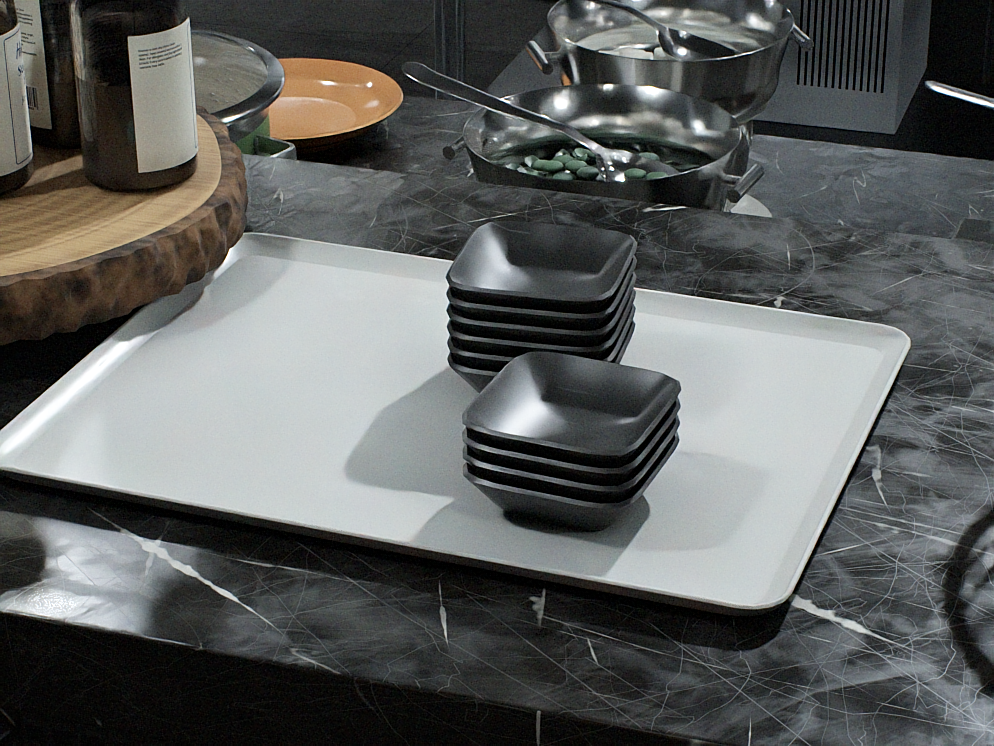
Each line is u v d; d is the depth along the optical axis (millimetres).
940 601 872
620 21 1694
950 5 3890
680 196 1383
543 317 966
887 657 840
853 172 1814
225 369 1034
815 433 979
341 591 881
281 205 1205
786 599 874
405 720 834
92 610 871
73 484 936
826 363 1035
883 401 990
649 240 1163
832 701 816
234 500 933
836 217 1738
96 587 885
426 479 947
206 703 859
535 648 847
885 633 853
